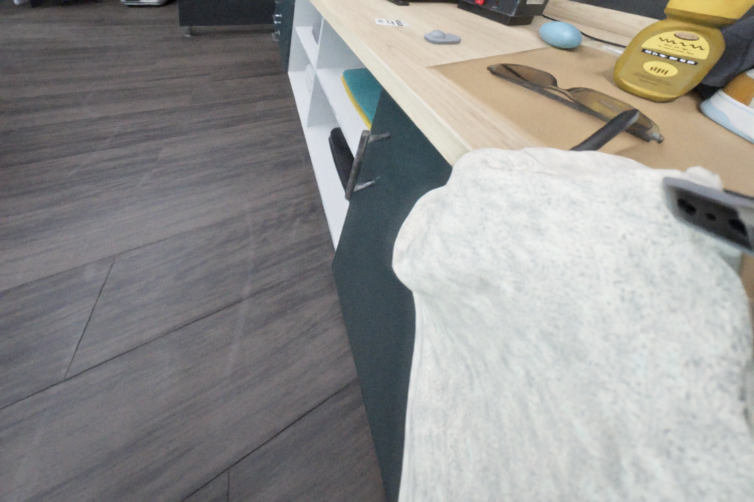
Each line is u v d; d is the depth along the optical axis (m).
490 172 0.149
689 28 0.261
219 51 1.541
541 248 0.124
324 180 0.704
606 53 0.445
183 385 0.410
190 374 0.421
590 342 0.103
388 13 0.541
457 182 0.161
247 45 1.669
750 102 0.239
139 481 0.337
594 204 0.122
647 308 0.098
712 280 0.095
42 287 0.498
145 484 0.335
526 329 0.126
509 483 0.119
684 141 0.222
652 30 0.283
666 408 0.084
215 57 1.464
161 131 0.902
